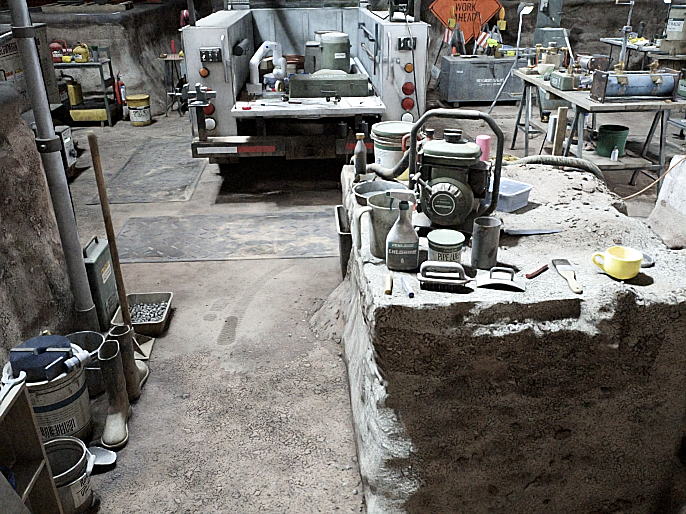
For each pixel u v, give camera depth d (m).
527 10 6.241
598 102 4.865
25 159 3.094
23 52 2.647
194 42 4.938
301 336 3.387
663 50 8.851
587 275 1.943
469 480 2.026
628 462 1.991
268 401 2.876
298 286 3.925
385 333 1.817
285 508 2.300
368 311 1.922
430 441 1.988
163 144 7.234
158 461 2.530
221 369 3.115
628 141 7.080
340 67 6.064
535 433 1.988
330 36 5.952
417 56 5.081
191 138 7.465
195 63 5.008
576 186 2.601
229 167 6.357
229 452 2.572
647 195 5.408
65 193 2.942
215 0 8.442
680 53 8.672
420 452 2.007
